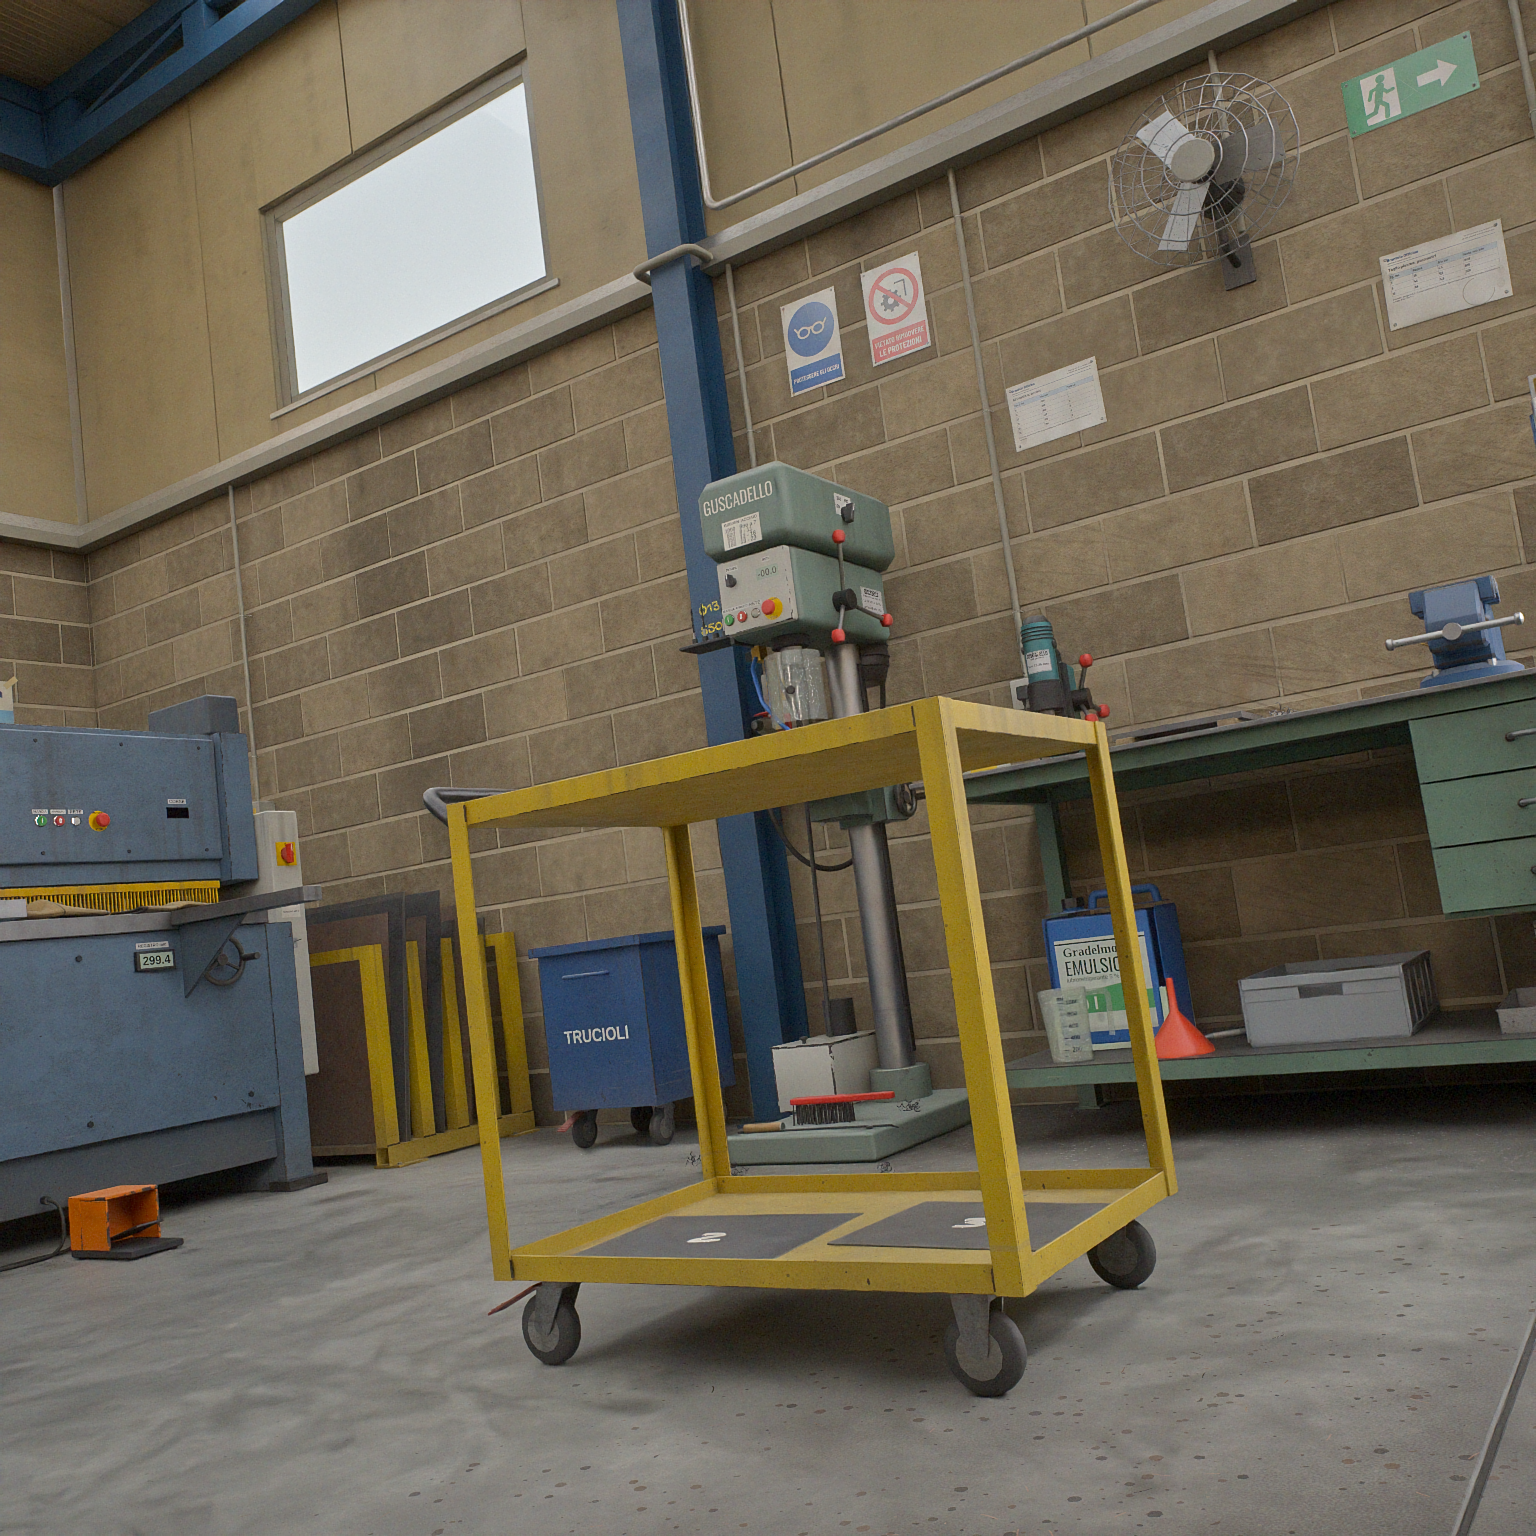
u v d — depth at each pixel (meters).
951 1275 1.657
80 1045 3.832
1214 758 3.676
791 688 3.797
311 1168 4.363
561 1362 2.023
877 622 4.099
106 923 3.930
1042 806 3.955
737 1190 2.471
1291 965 3.567
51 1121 3.733
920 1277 1.679
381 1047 4.542
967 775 3.370
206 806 4.472
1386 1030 3.035
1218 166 3.534
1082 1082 3.267
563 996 4.352
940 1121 3.695
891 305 4.382
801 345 4.559
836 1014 4.131
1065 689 3.781
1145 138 3.690
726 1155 2.491
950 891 1.667
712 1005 4.444
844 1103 3.624
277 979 4.377
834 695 4.099
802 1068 3.967
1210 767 3.714
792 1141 3.532
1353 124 3.655
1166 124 3.618
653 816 2.337
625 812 2.216
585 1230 2.205
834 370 4.488
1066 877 3.943
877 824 4.047
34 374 6.722
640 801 2.087
